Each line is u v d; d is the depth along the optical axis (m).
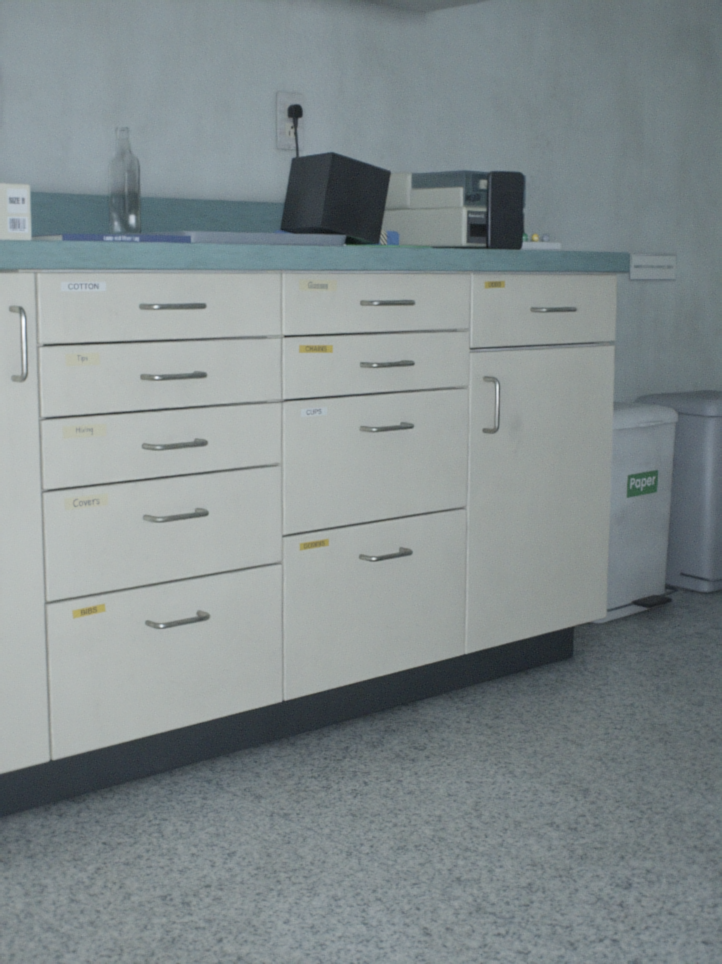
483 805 2.141
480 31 3.229
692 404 3.531
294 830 2.042
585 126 3.518
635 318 3.747
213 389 2.149
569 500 2.764
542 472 2.698
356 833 2.032
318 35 2.911
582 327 2.729
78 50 2.542
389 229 2.917
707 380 4.008
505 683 2.780
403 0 2.973
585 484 2.792
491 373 2.568
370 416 2.376
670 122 3.753
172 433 2.107
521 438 2.645
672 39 3.717
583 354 2.741
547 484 2.712
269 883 1.864
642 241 3.729
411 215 2.869
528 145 3.384
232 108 2.786
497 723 2.533
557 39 3.410
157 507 2.104
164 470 2.105
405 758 2.348
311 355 2.273
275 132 2.865
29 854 1.952
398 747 2.403
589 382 2.763
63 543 2.002
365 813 2.108
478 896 1.827
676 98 3.758
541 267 2.594
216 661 2.214
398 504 2.446
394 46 3.056
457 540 2.558
